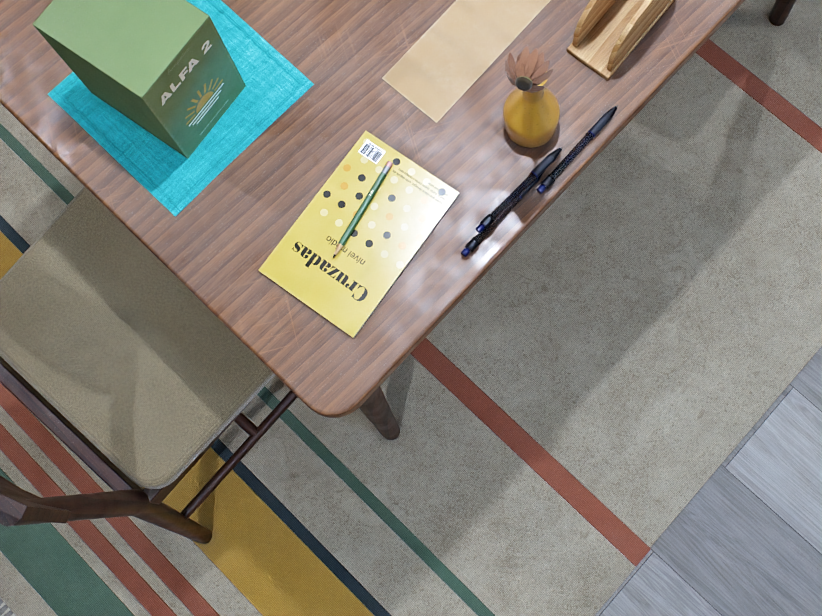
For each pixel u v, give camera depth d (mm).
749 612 1825
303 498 1897
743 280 1984
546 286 1992
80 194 1580
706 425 1912
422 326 1218
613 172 2051
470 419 1927
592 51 1298
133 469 1463
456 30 1321
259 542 1878
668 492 1881
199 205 1267
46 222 2058
